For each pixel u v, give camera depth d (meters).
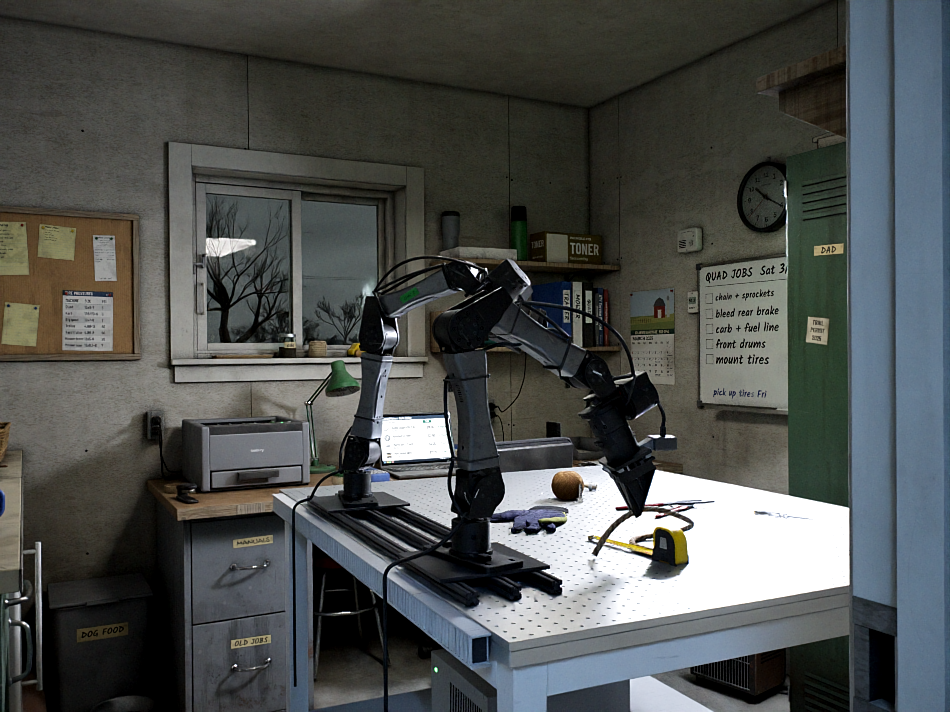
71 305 3.117
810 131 3.033
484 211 3.942
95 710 2.785
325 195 3.743
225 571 2.755
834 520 1.816
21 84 3.051
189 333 3.308
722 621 1.212
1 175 3.022
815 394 2.472
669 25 3.158
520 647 1.073
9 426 2.812
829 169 2.421
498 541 1.641
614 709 2.069
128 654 2.912
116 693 2.898
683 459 3.637
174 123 3.297
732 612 1.218
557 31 3.208
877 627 0.667
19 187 3.048
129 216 3.202
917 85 0.620
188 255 3.306
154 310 3.264
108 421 3.188
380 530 1.752
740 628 1.239
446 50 3.399
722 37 3.283
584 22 3.123
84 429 3.150
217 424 3.233
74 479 3.134
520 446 3.055
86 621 2.846
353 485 1.932
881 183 0.660
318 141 3.568
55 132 3.102
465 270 1.819
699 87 3.527
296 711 2.264
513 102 4.014
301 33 3.206
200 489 2.918
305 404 3.472
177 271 3.287
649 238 3.818
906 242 0.629
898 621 0.638
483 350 1.366
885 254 0.658
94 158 3.164
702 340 3.507
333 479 2.914
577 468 2.669
